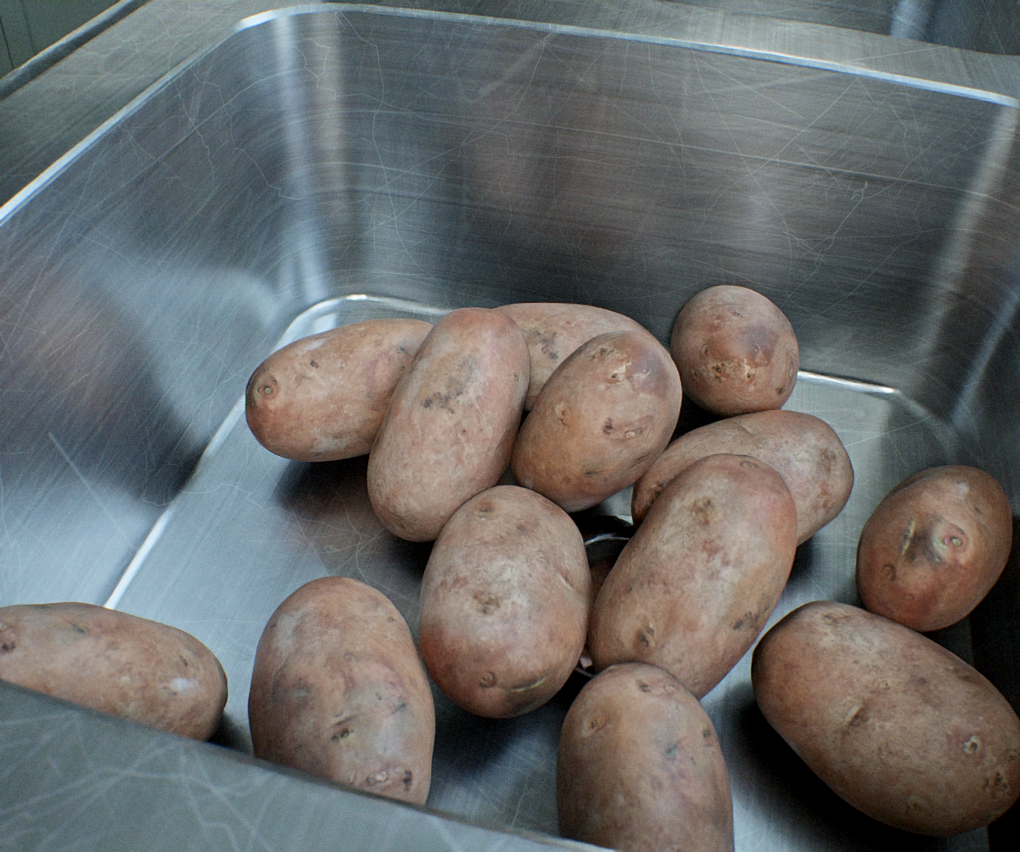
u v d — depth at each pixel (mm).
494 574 338
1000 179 423
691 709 296
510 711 327
